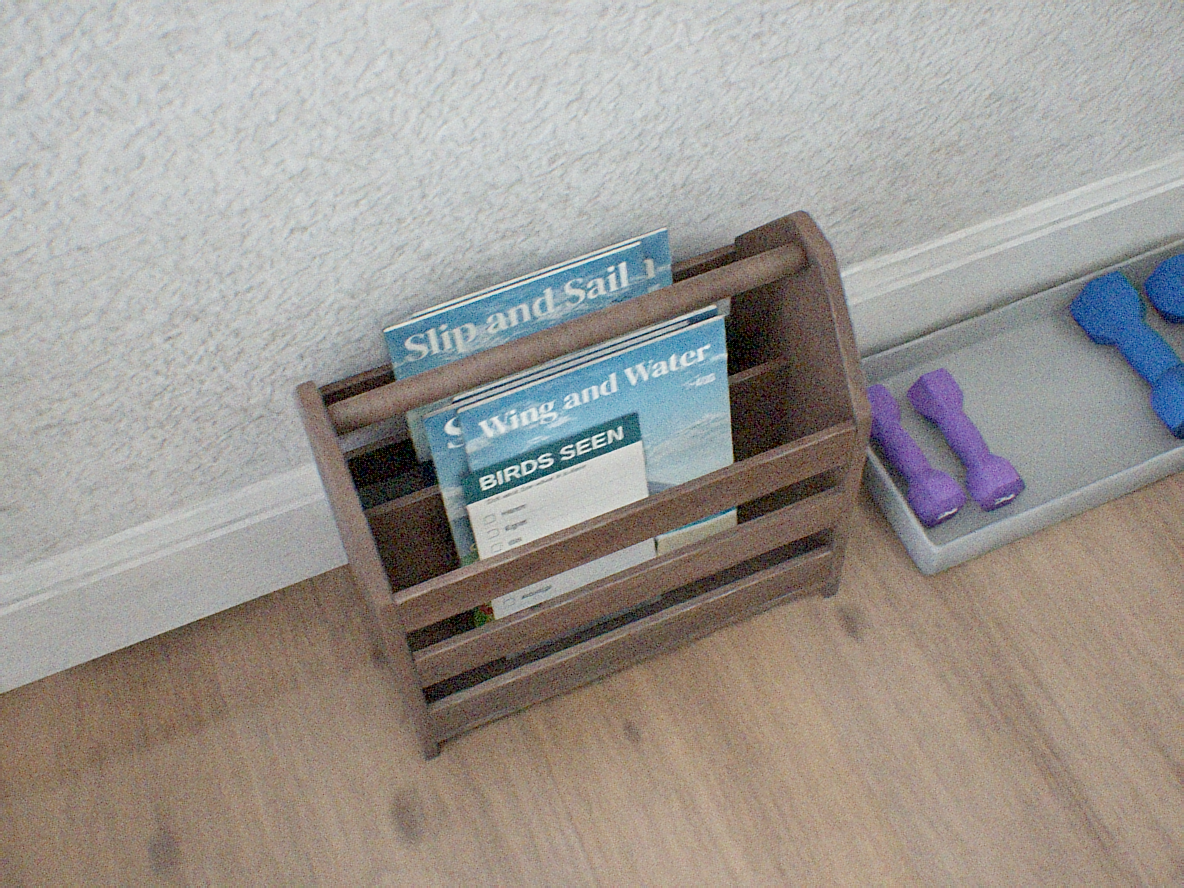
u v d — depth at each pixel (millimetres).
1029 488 1316
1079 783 1159
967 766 1171
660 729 1200
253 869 1143
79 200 902
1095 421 1356
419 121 965
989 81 1173
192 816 1170
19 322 956
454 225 1053
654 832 1149
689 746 1190
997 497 1278
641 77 1016
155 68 852
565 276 1092
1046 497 1310
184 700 1230
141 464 1112
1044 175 1306
